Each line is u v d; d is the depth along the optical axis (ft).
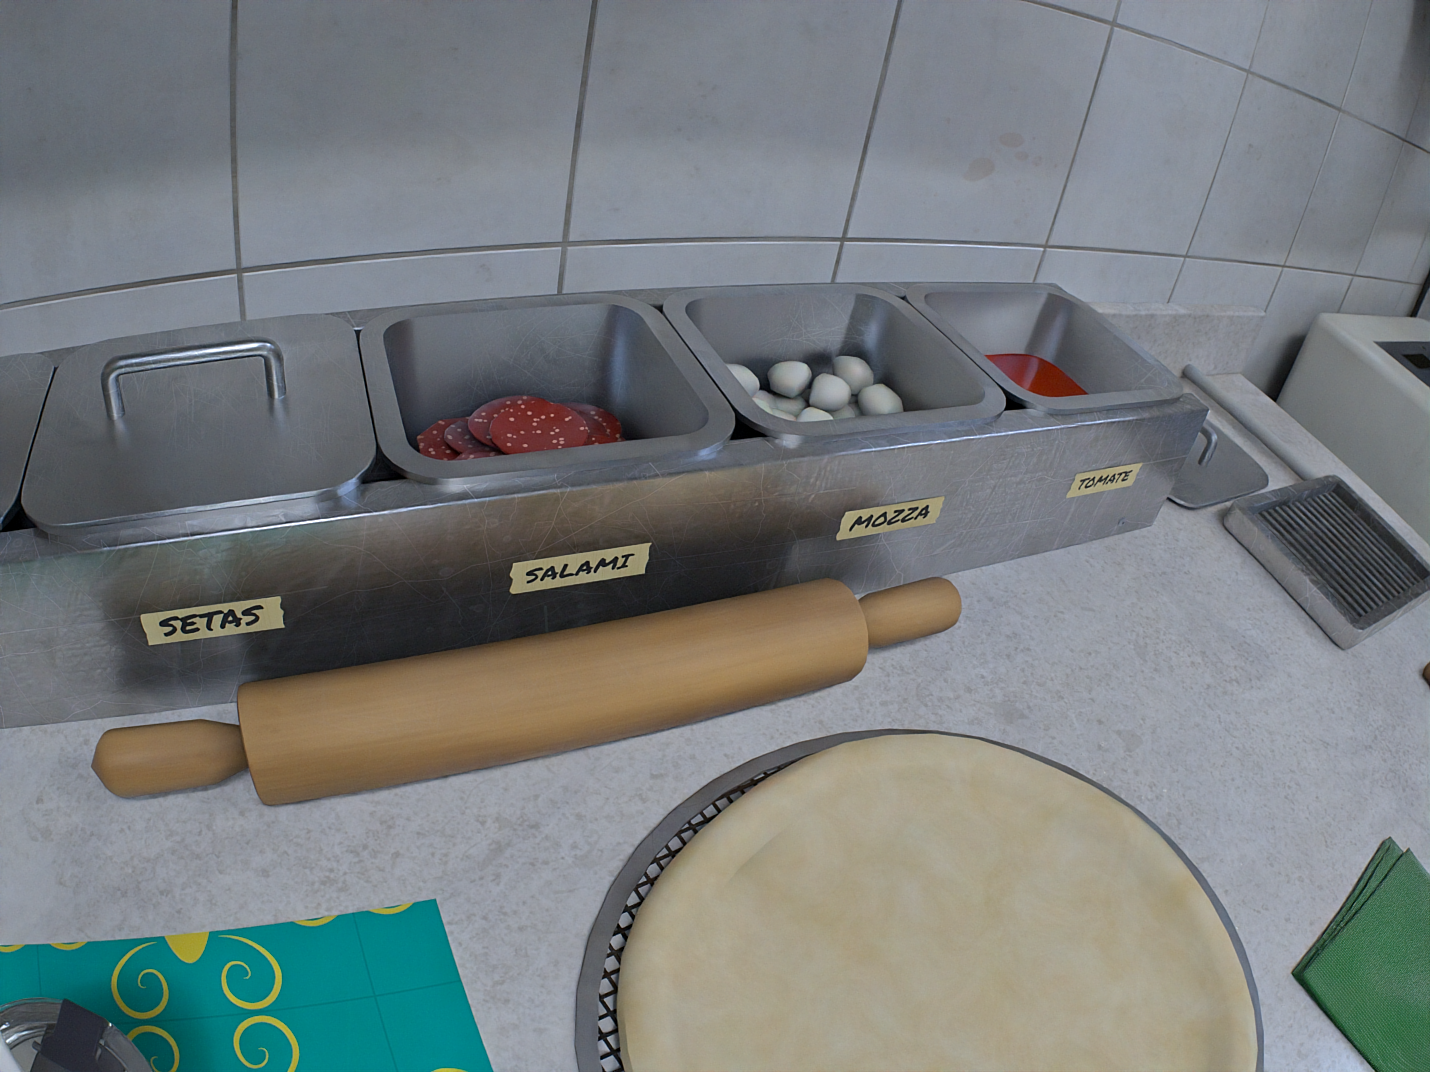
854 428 1.594
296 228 1.607
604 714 1.344
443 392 1.766
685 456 1.467
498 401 1.771
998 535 1.900
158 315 1.576
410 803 1.290
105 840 1.092
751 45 1.744
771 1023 1.084
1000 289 2.227
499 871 1.231
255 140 1.465
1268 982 1.187
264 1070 0.898
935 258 2.288
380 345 1.566
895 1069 1.043
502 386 1.814
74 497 1.116
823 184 2.025
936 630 1.660
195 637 1.241
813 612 1.508
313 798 1.206
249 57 1.363
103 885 1.035
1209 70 2.228
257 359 1.458
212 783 1.159
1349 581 2.062
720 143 1.864
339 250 1.675
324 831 1.217
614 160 1.798
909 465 1.640
